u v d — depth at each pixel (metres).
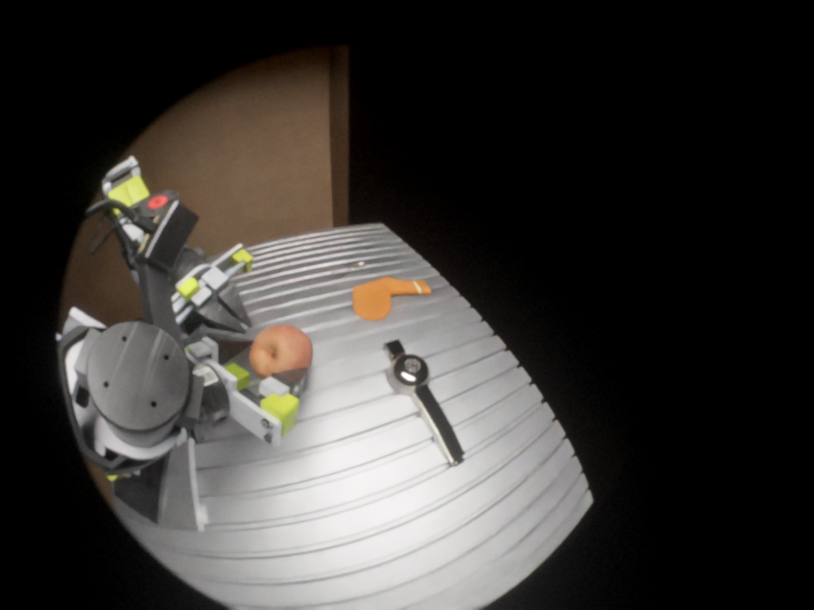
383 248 0.609
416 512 0.216
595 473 0.188
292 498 0.218
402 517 0.205
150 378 0.071
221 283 0.233
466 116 0.277
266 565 0.154
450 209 0.474
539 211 0.255
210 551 0.150
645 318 0.110
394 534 0.191
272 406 0.156
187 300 0.209
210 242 1.416
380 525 0.199
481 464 0.241
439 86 0.270
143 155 0.631
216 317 0.231
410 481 0.244
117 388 0.055
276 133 1.002
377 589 0.146
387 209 0.783
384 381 0.330
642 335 0.119
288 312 0.426
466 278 0.506
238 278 0.513
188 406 0.084
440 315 0.437
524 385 0.320
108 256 0.978
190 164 0.911
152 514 0.145
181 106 0.504
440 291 0.478
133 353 0.069
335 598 0.130
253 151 1.046
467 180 0.382
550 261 0.273
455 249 0.511
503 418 0.282
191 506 0.178
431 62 0.215
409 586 0.140
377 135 0.633
